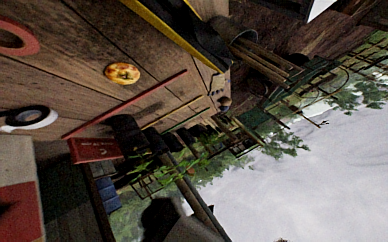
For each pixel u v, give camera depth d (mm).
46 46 218
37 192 290
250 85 2704
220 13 320
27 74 239
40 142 1350
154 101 517
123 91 390
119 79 327
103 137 570
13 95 258
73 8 195
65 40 222
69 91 307
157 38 298
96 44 250
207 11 300
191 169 777
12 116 270
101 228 1387
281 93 3350
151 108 551
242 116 5868
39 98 288
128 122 467
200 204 1396
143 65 343
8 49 186
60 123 380
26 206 263
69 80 290
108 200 1725
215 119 1602
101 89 346
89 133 493
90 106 379
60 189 1662
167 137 903
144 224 65
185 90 558
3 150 299
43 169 1850
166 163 1501
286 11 528
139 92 428
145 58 328
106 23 229
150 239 57
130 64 317
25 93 265
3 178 268
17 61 218
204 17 309
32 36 186
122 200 13601
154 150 633
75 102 342
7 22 165
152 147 640
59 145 1547
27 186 285
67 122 390
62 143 1542
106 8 212
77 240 1391
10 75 228
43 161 1677
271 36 1707
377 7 2537
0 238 216
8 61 211
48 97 295
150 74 408
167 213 63
